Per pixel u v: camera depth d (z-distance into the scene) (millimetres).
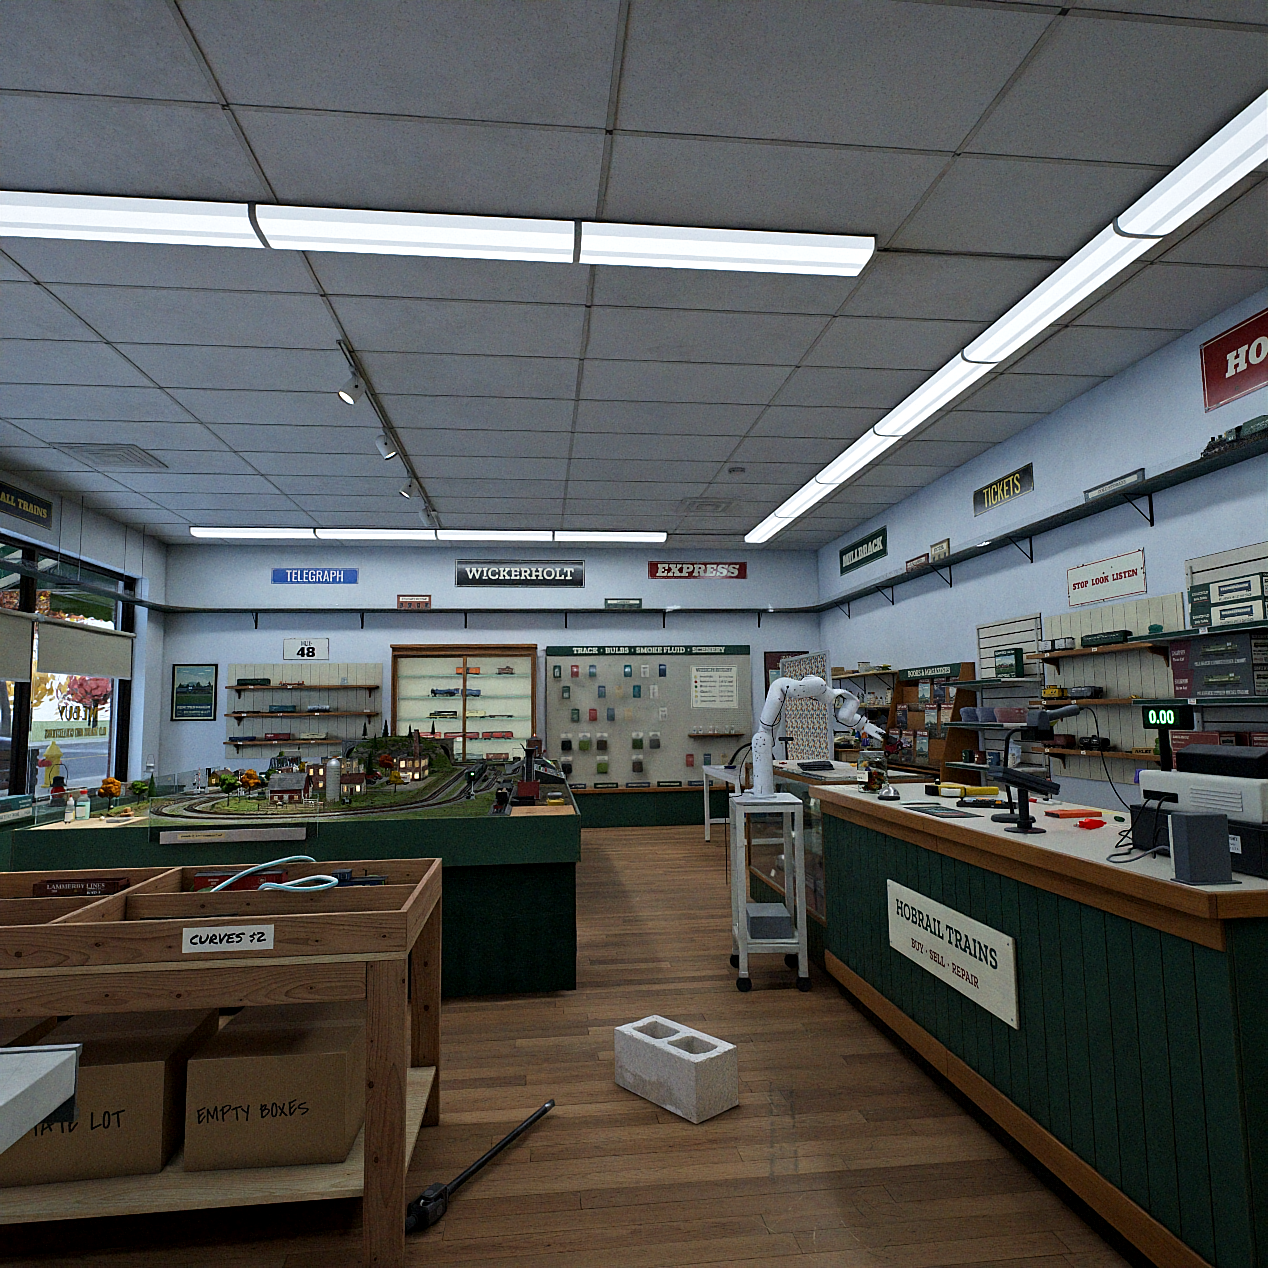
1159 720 2028
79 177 3015
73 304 3937
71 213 3109
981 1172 2318
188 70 2523
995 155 2958
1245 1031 1587
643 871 6743
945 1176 2300
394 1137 1946
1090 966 1997
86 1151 2019
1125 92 2668
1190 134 2869
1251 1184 1561
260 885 2522
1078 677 5282
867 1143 2481
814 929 4070
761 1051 3159
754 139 2857
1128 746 4836
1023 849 2174
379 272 3690
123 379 4816
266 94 2625
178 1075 2156
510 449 6192
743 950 3834
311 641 9473
